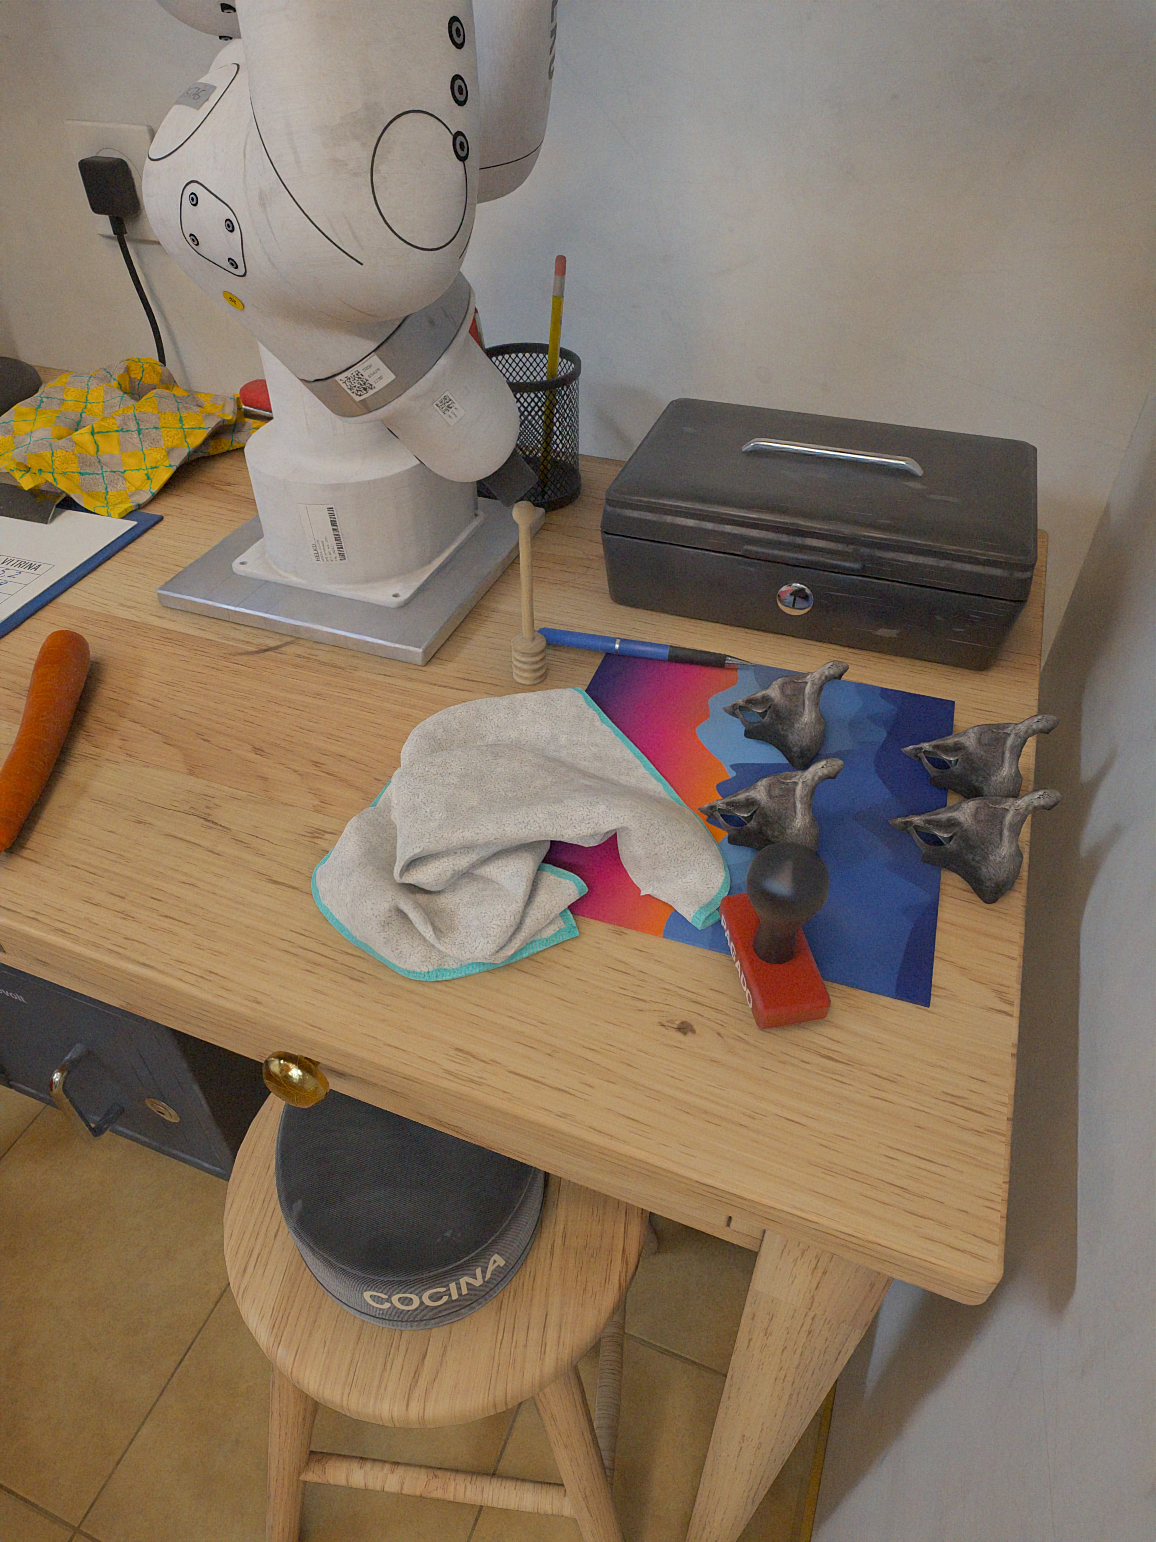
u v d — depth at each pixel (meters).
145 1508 0.899
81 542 0.693
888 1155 0.359
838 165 0.622
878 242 0.640
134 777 0.514
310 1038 0.399
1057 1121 0.424
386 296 0.317
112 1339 1.005
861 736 0.533
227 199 0.313
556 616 0.628
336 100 0.280
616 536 0.597
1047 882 0.565
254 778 0.513
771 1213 0.349
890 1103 0.374
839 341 0.687
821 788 0.502
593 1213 0.653
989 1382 0.424
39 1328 1.013
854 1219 0.341
